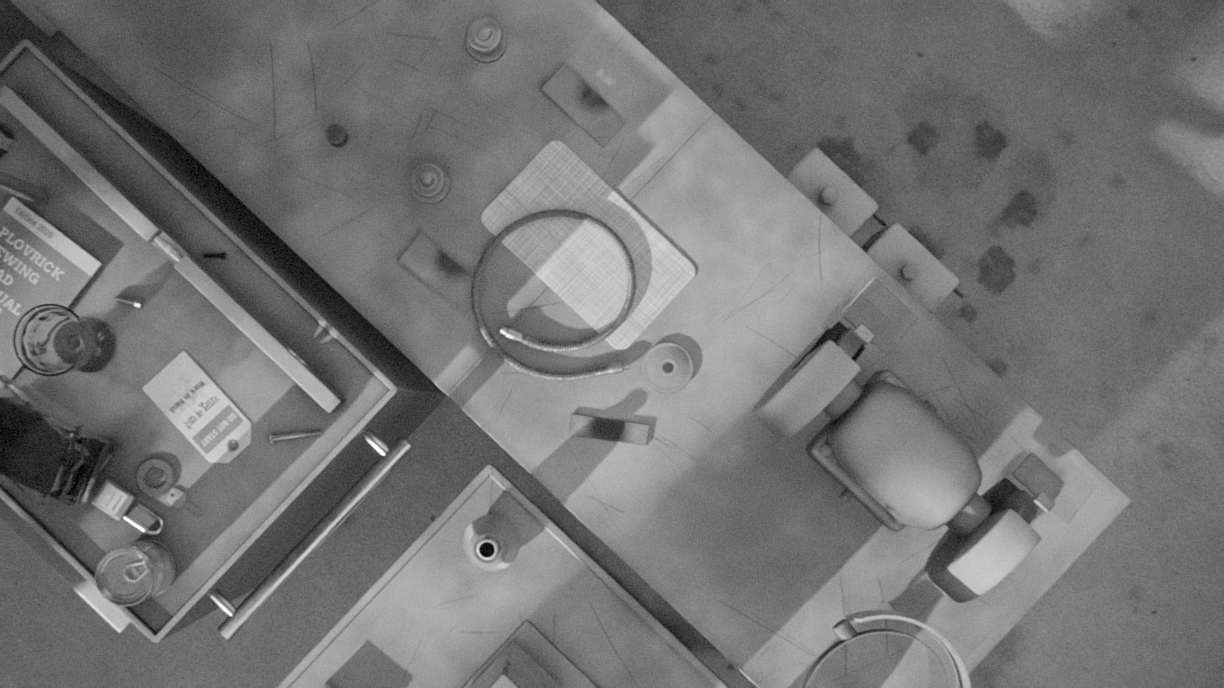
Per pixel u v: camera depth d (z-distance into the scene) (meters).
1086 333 3.117
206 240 2.160
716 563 2.286
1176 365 3.115
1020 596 2.285
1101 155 3.128
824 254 2.300
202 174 2.682
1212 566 3.104
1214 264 3.121
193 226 2.160
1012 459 2.291
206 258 2.159
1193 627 3.100
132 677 3.096
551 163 2.302
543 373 2.283
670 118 2.306
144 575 2.039
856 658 2.282
